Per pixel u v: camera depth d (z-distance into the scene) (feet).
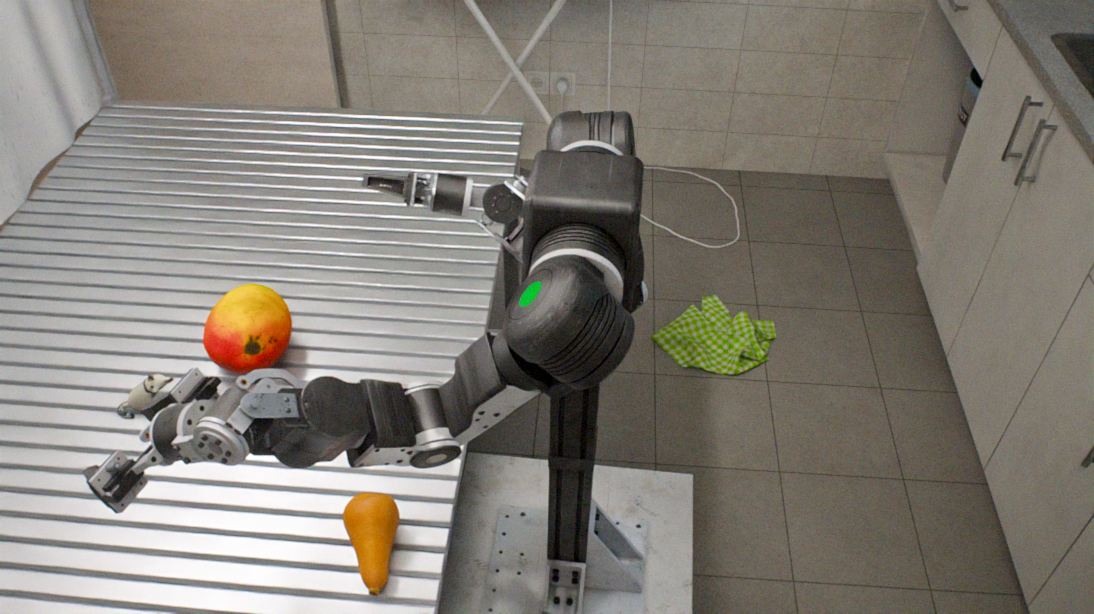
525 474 5.333
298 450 2.981
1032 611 5.966
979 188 7.270
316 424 2.868
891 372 8.091
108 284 4.834
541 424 7.623
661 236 9.489
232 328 4.115
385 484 3.901
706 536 6.835
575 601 4.666
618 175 3.152
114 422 4.133
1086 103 5.790
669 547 4.979
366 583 3.473
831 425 7.638
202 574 3.570
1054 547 5.745
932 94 9.485
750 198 9.997
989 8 7.235
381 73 9.914
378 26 9.542
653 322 8.539
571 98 9.942
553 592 4.706
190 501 3.824
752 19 9.170
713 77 9.638
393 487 3.890
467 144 5.848
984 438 6.903
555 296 2.759
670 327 8.366
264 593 3.517
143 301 4.734
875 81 9.513
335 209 5.330
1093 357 5.437
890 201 9.988
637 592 4.734
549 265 2.896
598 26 9.355
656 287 8.901
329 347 4.505
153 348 4.483
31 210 5.310
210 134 5.920
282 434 2.943
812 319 8.588
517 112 10.112
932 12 8.893
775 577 6.583
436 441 3.204
